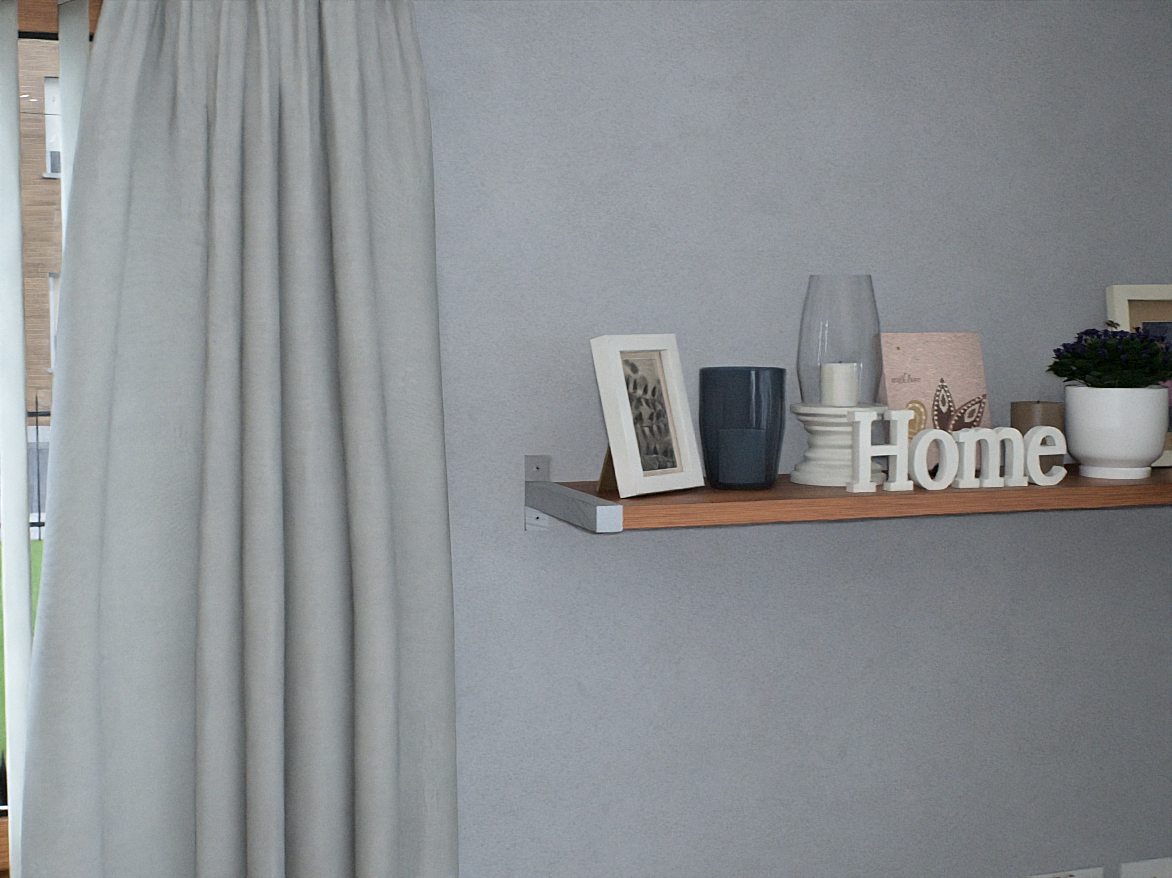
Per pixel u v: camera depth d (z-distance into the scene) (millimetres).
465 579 2178
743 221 2269
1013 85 2390
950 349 2357
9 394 2044
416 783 2081
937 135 2356
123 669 1951
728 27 2242
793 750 2352
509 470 2187
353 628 2039
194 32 1899
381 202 2008
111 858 1968
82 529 1862
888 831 2411
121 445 1932
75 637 1866
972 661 2436
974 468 2130
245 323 1940
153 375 1949
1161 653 2544
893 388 2316
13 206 2006
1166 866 2564
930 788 2429
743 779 2329
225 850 1989
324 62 1952
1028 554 2454
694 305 2255
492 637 2195
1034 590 2462
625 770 2270
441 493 2069
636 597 2258
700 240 2251
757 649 2322
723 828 2325
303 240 1939
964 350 2364
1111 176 2454
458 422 2160
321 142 1959
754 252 2278
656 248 2231
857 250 2328
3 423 2063
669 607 2274
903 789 2414
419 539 2060
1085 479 2237
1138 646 2529
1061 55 2412
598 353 2028
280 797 1978
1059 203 2429
